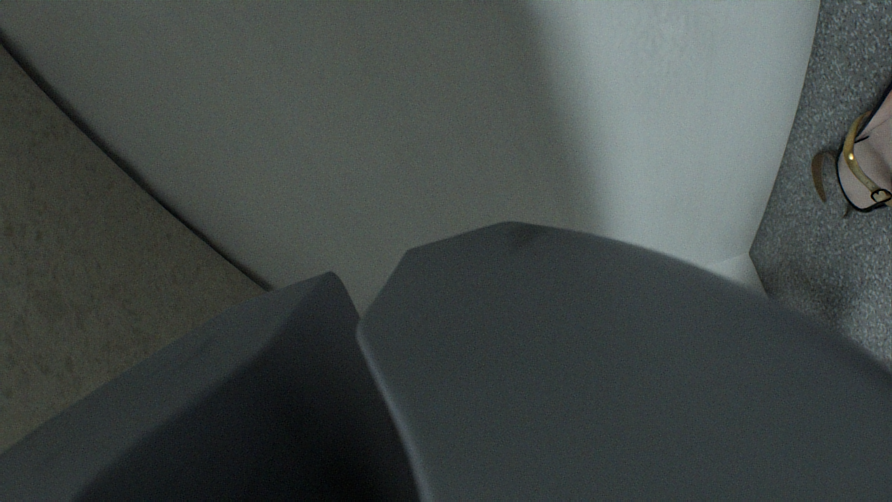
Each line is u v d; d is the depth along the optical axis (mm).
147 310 308
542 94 349
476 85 334
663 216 509
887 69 237
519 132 378
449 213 448
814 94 350
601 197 464
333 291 60
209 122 316
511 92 344
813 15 300
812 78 344
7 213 200
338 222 432
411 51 303
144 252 321
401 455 62
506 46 310
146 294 311
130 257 304
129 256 303
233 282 429
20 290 200
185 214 386
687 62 337
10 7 190
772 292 565
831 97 324
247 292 447
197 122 313
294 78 302
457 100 343
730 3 292
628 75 343
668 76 347
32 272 212
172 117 304
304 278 496
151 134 310
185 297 355
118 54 251
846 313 383
